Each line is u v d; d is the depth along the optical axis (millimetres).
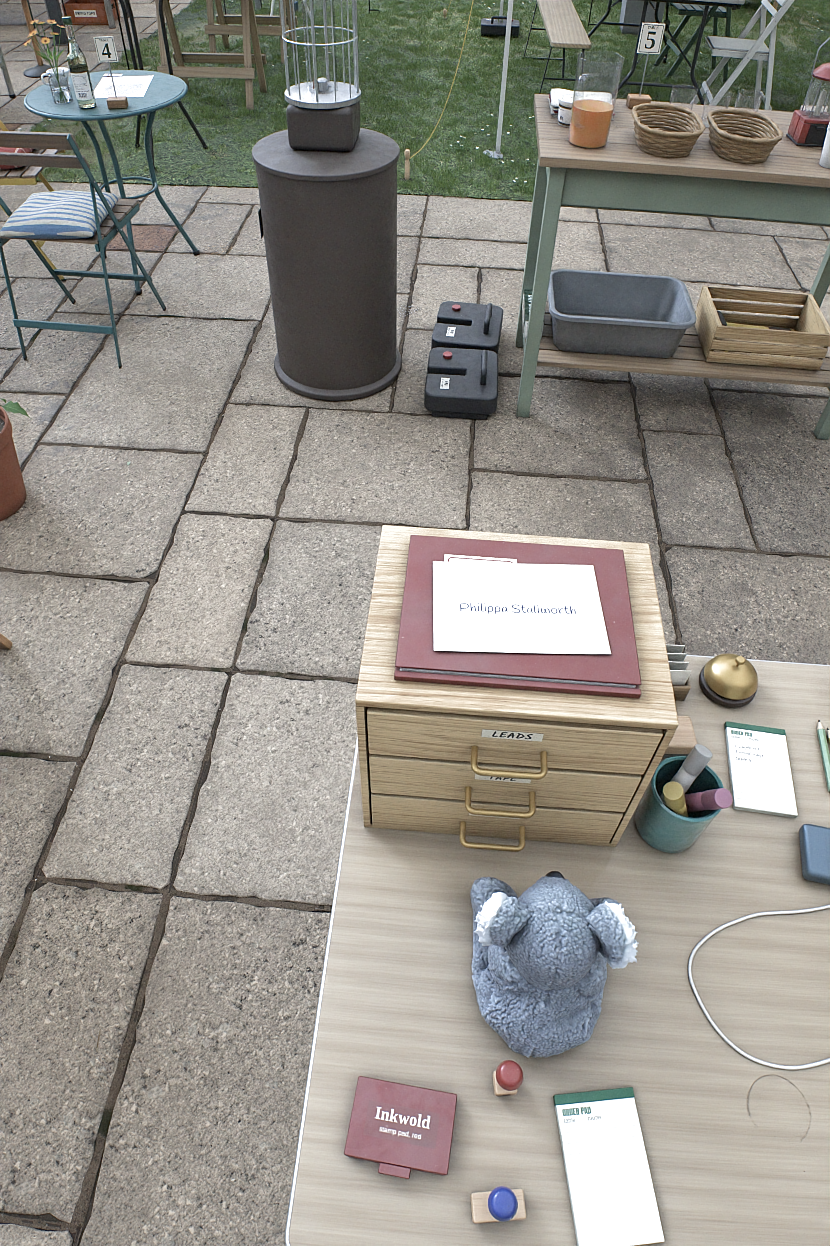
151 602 2184
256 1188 1311
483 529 2405
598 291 2831
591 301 2858
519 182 4240
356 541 2359
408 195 4099
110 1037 1461
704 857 934
